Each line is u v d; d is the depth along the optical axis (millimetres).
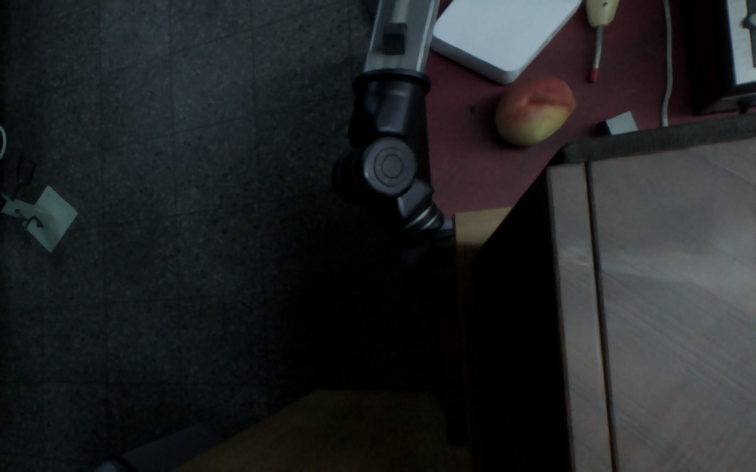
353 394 1444
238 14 1808
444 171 764
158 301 1896
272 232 1714
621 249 213
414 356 1503
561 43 707
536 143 689
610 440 213
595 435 214
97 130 2060
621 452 210
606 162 217
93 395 2005
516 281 298
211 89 1841
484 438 481
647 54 665
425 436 803
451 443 745
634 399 209
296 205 1682
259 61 1764
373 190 588
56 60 2175
